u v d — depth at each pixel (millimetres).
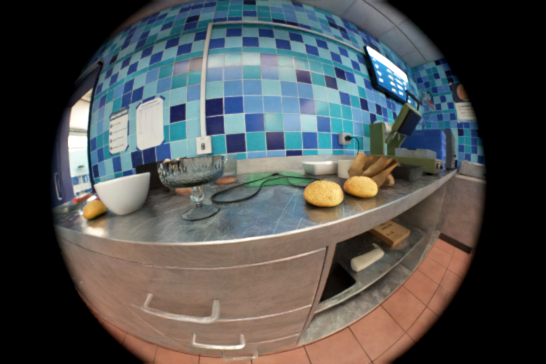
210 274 135
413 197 193
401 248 440
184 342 188
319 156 733
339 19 514
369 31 547
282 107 648
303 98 656
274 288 160
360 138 781
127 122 473
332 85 665
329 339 356
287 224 153
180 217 181
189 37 422
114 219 149
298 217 169
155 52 393
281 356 303
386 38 523
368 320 383
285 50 564
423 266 520
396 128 490
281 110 651
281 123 666
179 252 117
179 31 383
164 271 123
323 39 569
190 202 256
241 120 626
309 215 171
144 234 122
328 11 468
